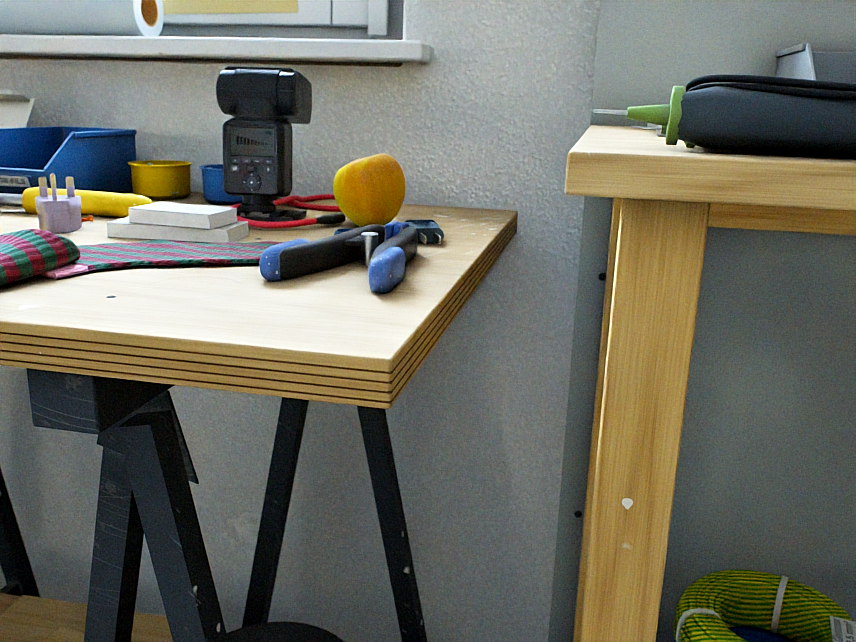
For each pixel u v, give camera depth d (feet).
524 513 3.377
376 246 1.947
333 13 3.270
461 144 3.026
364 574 3.637
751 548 2.968
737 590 2.595
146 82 3.242
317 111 3.116
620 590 1.595
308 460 3.543
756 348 2.772
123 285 1.692
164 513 1.684
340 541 3.619
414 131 3.053
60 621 3.239
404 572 3.211
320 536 3.635
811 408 2.784
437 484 3.432
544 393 3.215
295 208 2.874
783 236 2.656
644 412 1.487
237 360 1.331
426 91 3.003
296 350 1.305
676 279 1.410
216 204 2.916
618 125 2.679
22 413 3.828
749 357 2.785
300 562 3.698
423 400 3.342
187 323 1.432
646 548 1.558
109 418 1.503
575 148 1.378
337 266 1.937
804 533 2.908
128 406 1.563
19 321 1.415
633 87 2.637
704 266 2.738
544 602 3.468
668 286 1.416
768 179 1.243
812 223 2.477
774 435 2.838
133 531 1.882
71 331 1.389
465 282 1.927
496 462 3.343
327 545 3.640
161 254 1.930
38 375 1.470
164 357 1.361
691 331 1.428
